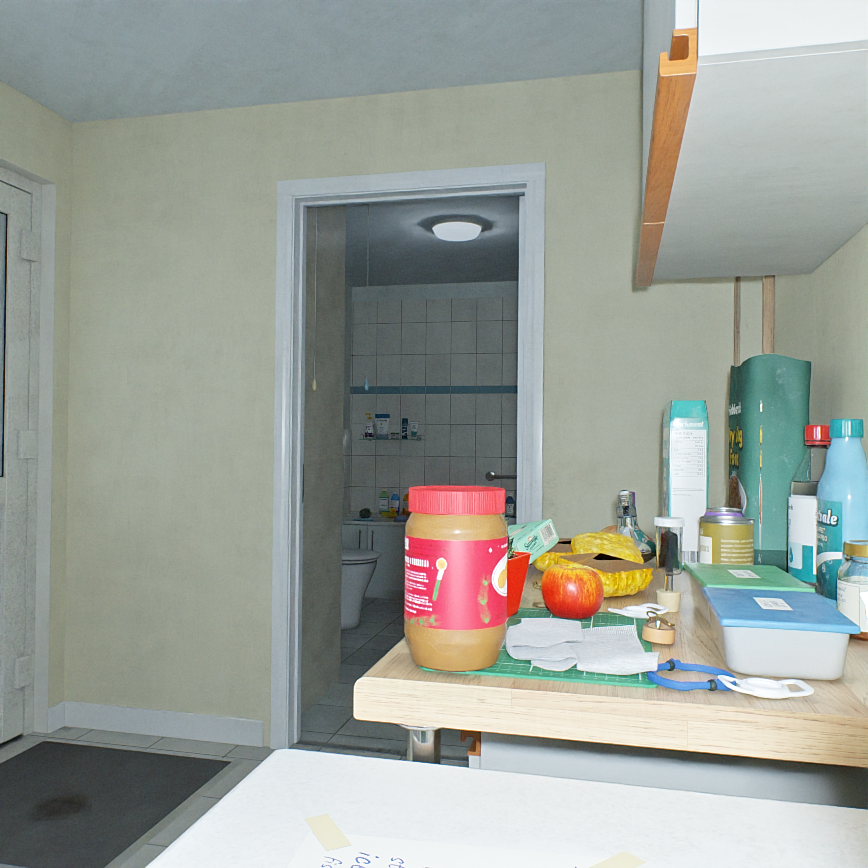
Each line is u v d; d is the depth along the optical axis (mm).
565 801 615
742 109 790
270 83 2778
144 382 3057
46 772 2663
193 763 2749
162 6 2290
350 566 4653
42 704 3038
